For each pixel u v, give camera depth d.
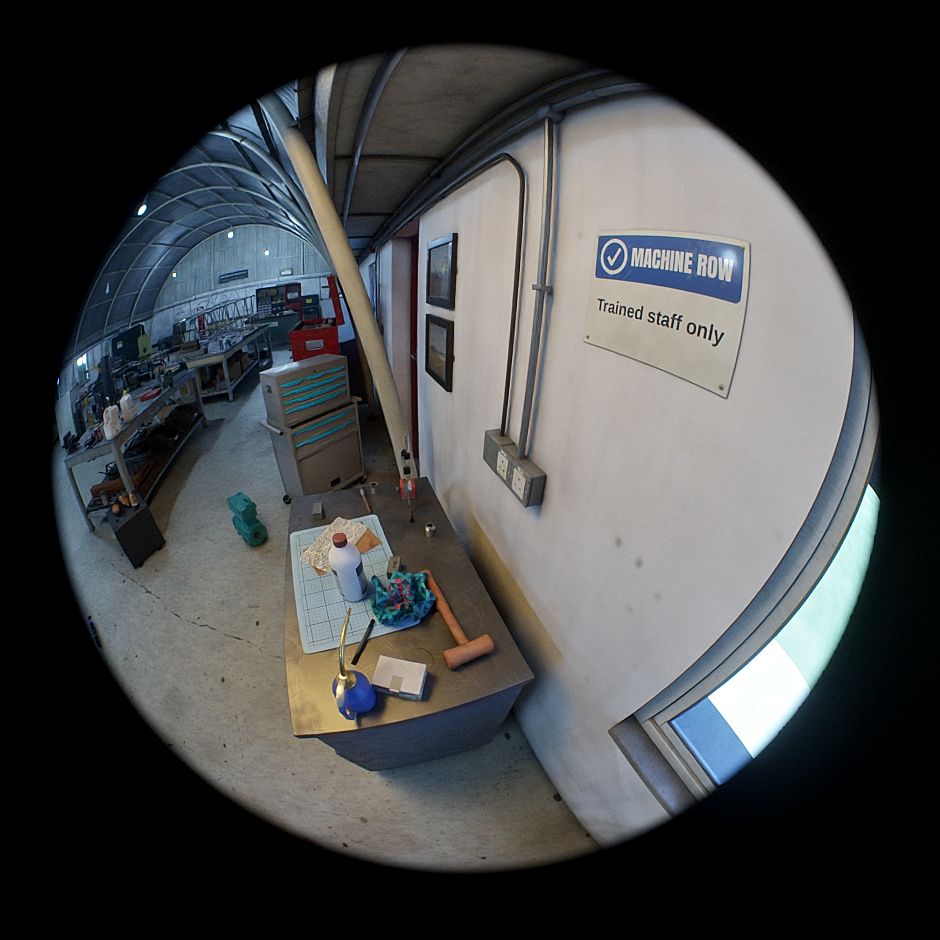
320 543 0.926
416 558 0.917
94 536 1.522
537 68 0.268
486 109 0.531
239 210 7.190
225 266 10.210
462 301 1.076
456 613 0.760
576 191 0.467
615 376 0.510
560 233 0.548
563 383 0.649
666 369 0.406
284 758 0.833
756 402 0.284
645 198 0.342
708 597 0.368
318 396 2.147
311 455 2.175
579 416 0.619
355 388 4.181
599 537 0.606
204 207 5.520
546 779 0.880
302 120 0.610
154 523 1.688
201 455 2.980
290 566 0.839
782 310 0.216
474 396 1.108
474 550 1.349
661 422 0.436
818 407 0.199
